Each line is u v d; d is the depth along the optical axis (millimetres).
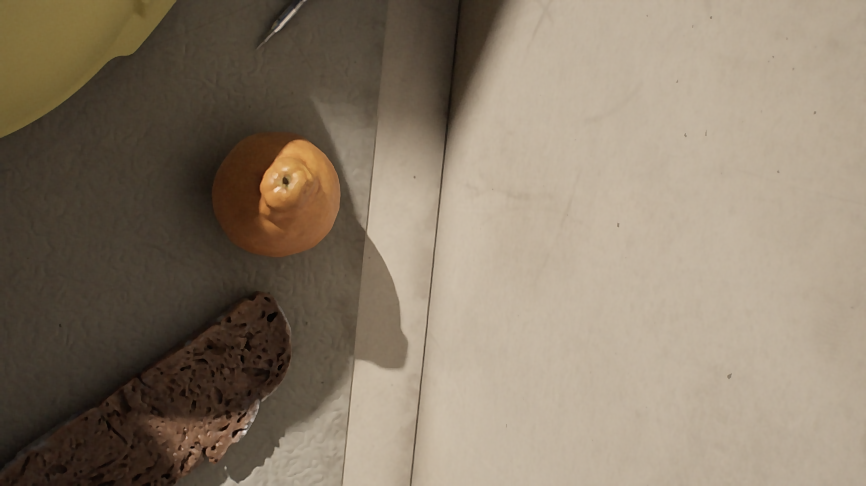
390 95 447
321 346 443
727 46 239
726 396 228
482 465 382
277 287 430
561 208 328
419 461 465
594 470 289
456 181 444
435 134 460
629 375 273
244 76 413
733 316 227
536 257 345
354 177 442
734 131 233
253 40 413
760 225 220
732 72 236
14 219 376
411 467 474
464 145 436
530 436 338
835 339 193
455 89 456
